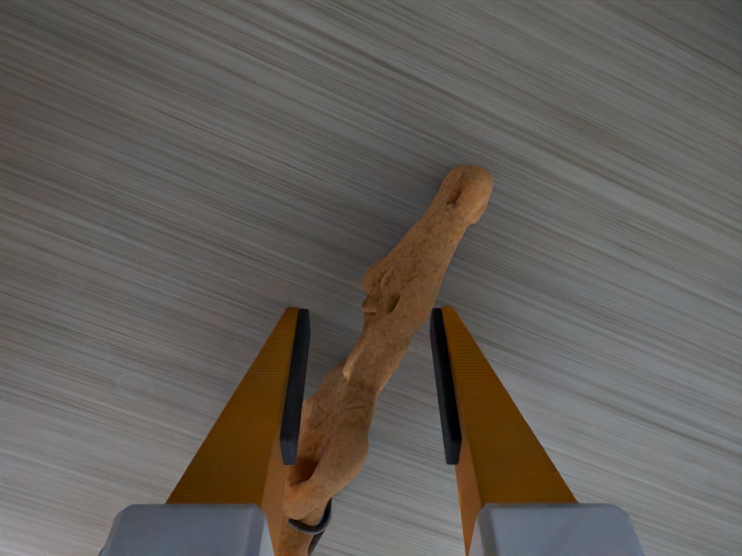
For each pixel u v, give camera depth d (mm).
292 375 99
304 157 116
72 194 115
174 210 117
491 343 130
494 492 75
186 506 71
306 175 117
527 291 127
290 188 117
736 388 137
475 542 72
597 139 117
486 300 127
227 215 118
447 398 95
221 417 87
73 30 106
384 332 105
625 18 111
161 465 136
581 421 138
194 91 111
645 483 145
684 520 149
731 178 121
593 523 68
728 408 139
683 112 117
